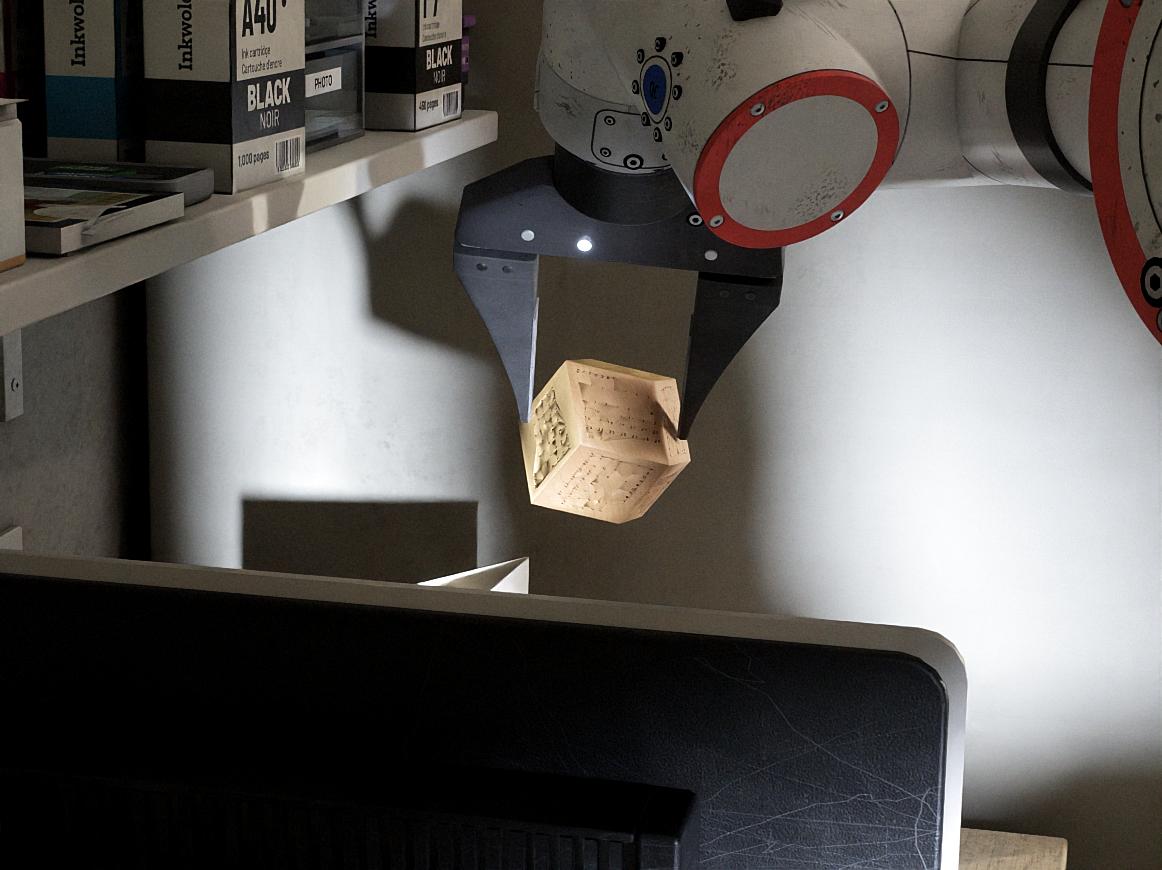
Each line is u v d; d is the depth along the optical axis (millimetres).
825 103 888
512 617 663
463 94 1483
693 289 1532
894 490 1530
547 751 669
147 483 1693
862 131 905
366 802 656
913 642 642
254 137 1131
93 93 1115
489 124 1486
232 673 684
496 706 669
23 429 1500
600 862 669
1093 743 1536
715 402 1544
